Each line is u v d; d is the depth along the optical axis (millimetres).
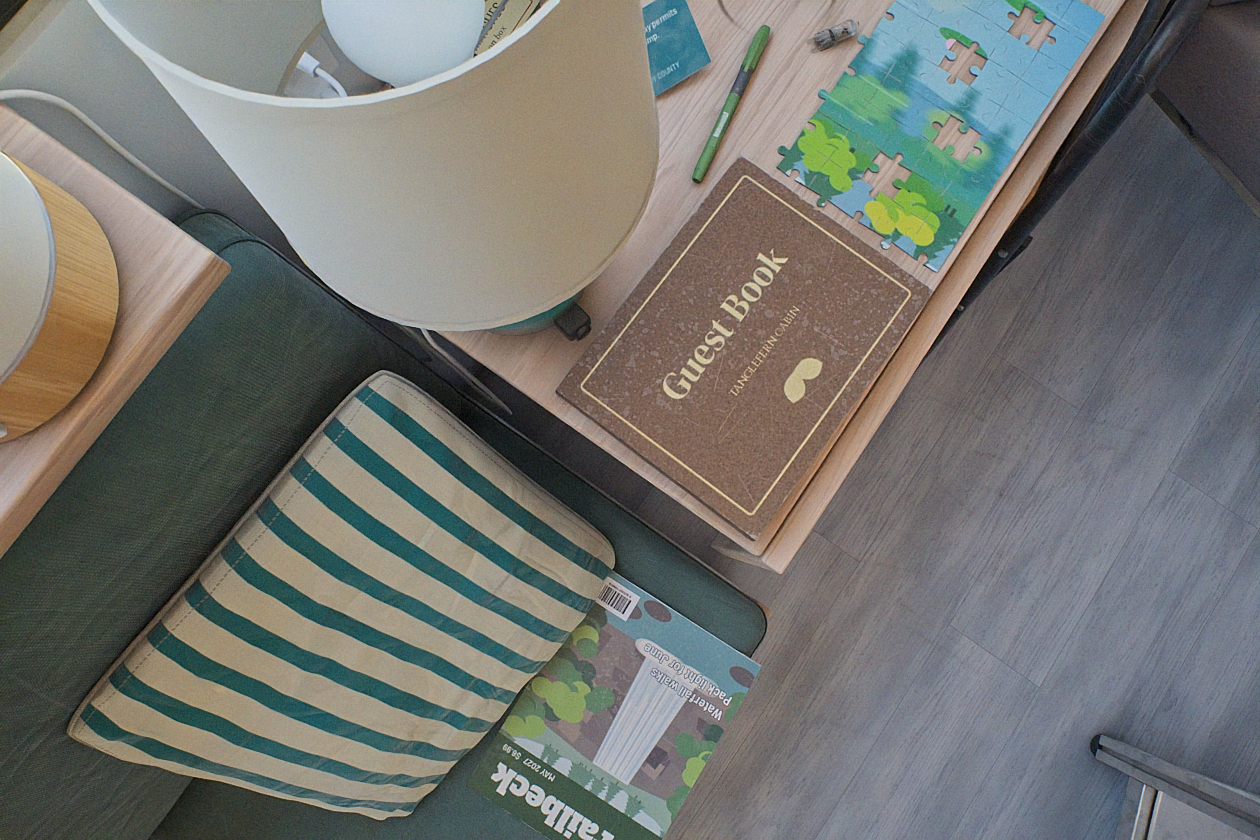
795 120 598
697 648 826
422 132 220
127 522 503
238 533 574
